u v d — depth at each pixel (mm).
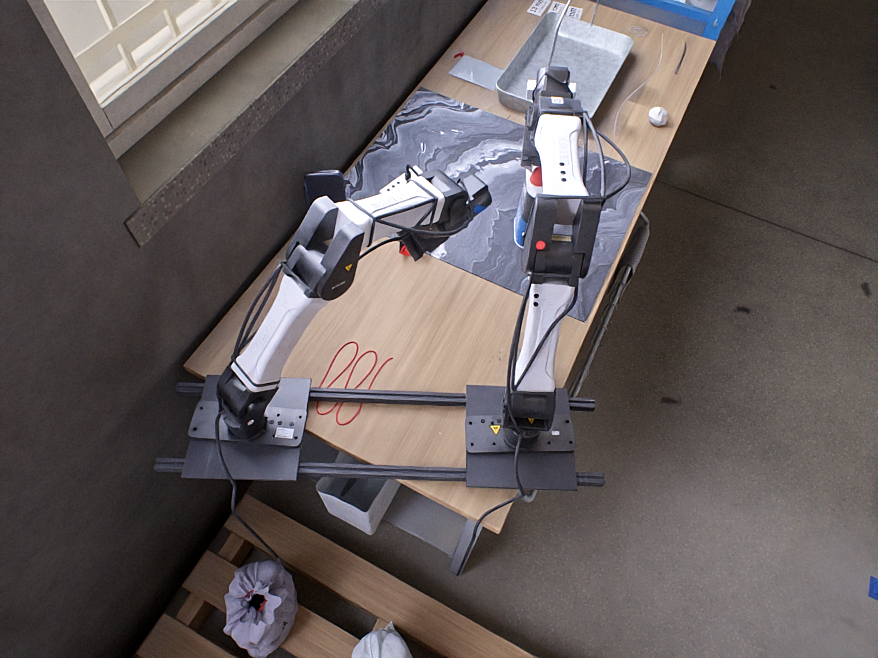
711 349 2128
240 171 1119
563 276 871
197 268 1123
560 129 919
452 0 1675
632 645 1632
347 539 1737
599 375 2053
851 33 3167
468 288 1302
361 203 893
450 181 996
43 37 688
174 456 1333
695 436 1954
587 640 1633
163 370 1160
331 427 1123
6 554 984
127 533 1291
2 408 852
